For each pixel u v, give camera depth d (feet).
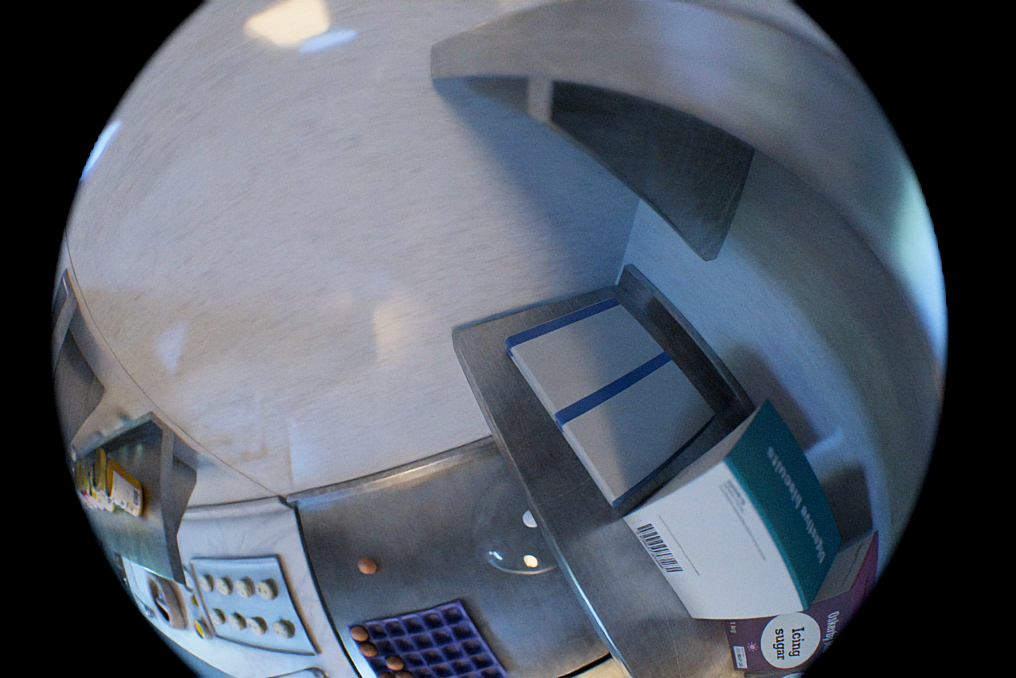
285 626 1.142
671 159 0.554
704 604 0.481
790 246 0.633
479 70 0.351
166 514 0.542
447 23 0.480
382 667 1.137
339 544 1.907
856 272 0.367
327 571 1.713
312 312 1.026
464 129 0.791
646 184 0.590
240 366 0.993
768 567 0.287
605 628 0.579
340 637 1.341
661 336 1.358
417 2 0.386
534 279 1.414
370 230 0.919
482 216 1.066
